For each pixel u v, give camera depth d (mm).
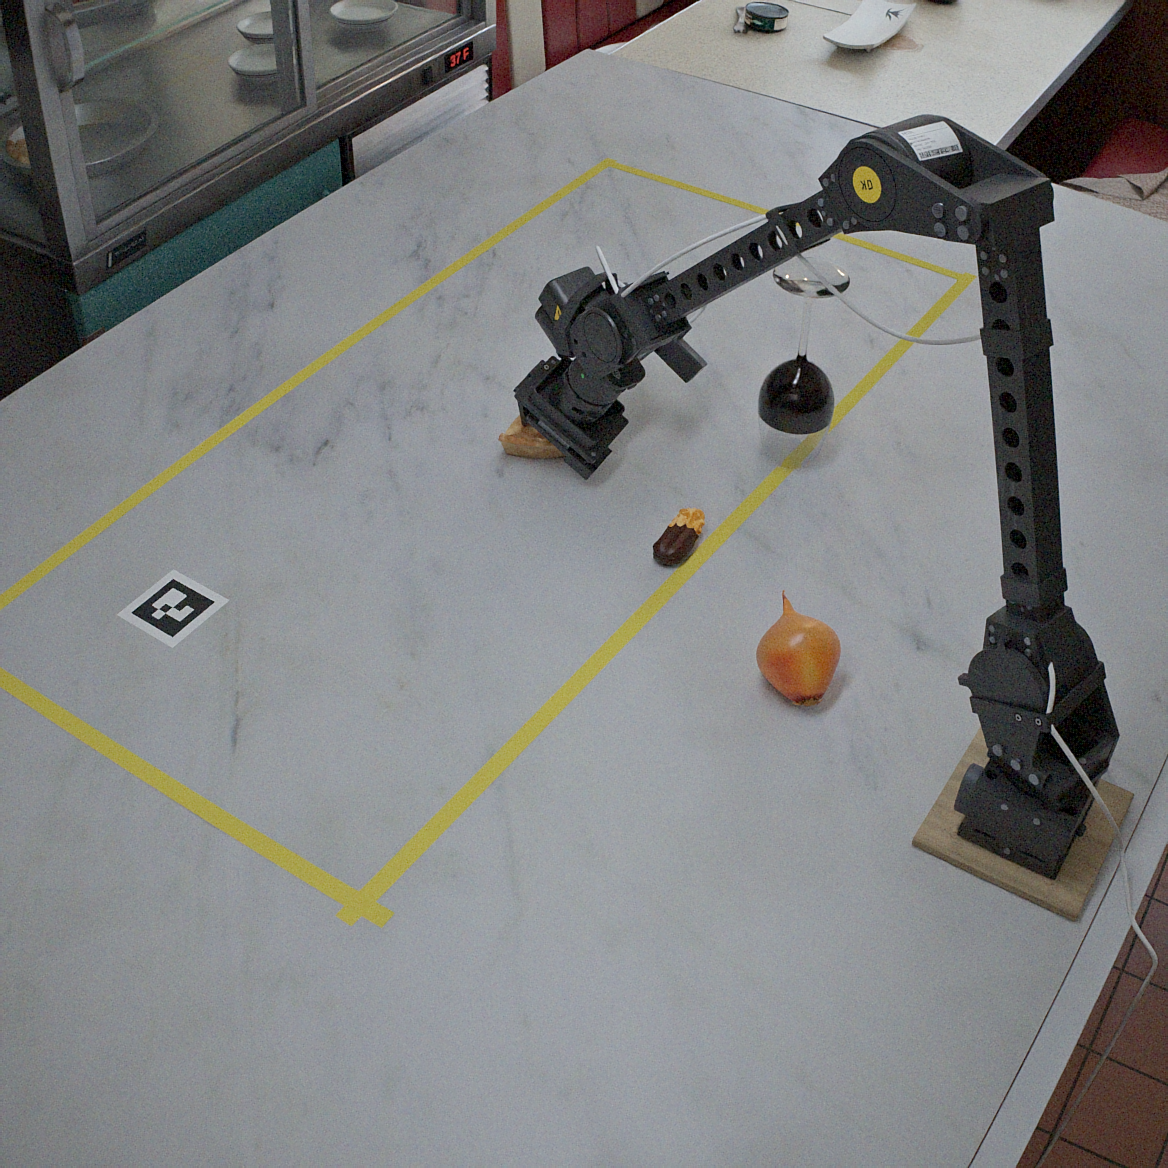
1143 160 2985
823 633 1254
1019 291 942
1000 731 1099
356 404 1616
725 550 1438
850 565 1424
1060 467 1549
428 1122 980
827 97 2445
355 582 1397
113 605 1368
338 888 1130
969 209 908
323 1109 985
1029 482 1004
